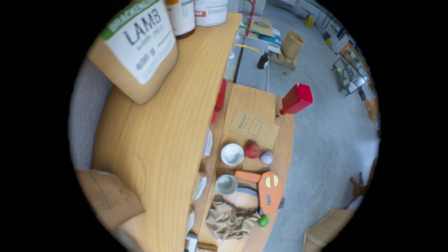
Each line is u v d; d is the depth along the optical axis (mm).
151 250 95
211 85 176
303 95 349
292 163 1402
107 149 139
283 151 571
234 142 571
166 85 174
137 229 107
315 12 2428
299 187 1316
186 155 149
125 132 150
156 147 149
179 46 200
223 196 503
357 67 1081
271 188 480
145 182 134
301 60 1945
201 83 177
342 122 1640
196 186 366
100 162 131
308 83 1778
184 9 135
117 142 145
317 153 1451
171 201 131
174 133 155
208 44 203
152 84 142
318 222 1093
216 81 179
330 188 1299
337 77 2006
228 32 219
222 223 433
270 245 1052
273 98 644
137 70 106
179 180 140
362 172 1358
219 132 579
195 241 376
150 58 116
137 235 102
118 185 112
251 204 496
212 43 204
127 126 153
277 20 2472
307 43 2239
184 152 150
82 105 96
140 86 126
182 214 127
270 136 582
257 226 461
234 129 585
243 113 608
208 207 484
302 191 1300
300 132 1519
